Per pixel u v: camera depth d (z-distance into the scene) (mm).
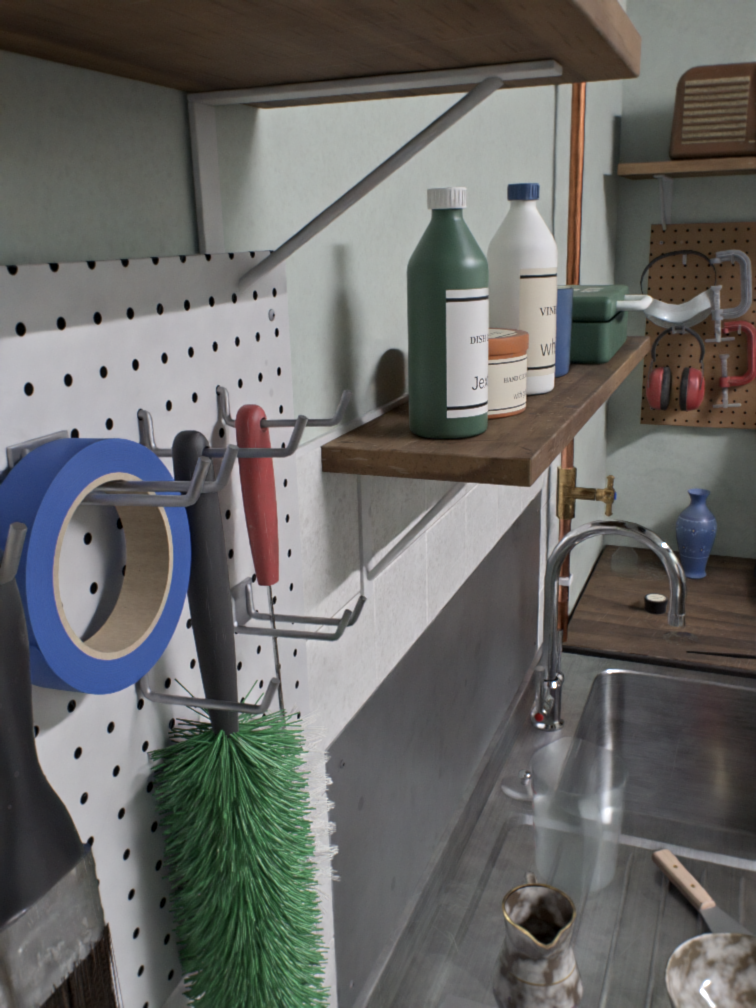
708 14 1955
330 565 760
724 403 2113
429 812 1080
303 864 529
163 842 524
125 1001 502
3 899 308
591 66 474
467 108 476
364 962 911
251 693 608
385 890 953
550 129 1411
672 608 1372
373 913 924
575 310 1092
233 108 575
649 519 2296
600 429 2162
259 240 618
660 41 2001
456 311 696
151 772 507
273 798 510
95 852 467
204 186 538
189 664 534
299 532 656
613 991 986
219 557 475
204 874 492
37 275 396
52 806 327
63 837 332
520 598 1455
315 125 680
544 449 702
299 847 522
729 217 2045
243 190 593
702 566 2097
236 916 516
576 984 909
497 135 1138
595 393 920
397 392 885
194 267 507
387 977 950
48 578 365
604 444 2246
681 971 949
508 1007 905
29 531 356
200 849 511
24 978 315
